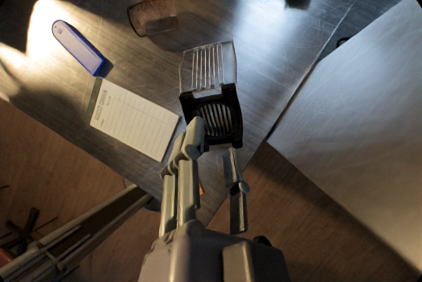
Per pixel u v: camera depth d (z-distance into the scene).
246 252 0.080
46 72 0.314
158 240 0.114
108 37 0.283
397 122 0.062
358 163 0.068
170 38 0.265
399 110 0.064
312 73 0.222
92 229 0.769
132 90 0.289
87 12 0.283
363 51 0.121
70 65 0.303
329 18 0.225
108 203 0.923
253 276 0.073
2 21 0.316
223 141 0.259
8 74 0.330
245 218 0.146
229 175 0.184
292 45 0.236
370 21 0.391
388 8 0.382
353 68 0.120
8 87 0.335
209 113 0.234
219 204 0.290
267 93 0.251
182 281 0.074
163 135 0.281
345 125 0.090
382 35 0.109
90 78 0.300
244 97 0.258
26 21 0.307
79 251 0.678
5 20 0.315
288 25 0.234
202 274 0.080
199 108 0.221
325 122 0.112
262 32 0.241
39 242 0.621
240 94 0.258
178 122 0.281
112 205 0.929
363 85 0.096
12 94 0.335
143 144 0.290
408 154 0.052
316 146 0.105
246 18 0.242
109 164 0.319
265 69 0.247
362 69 0.107
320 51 0.232
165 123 0.278
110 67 0.290
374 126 0.071
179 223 0.101
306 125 0.140
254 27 0.242
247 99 0.258
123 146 0.308
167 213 0.123
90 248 0.724
